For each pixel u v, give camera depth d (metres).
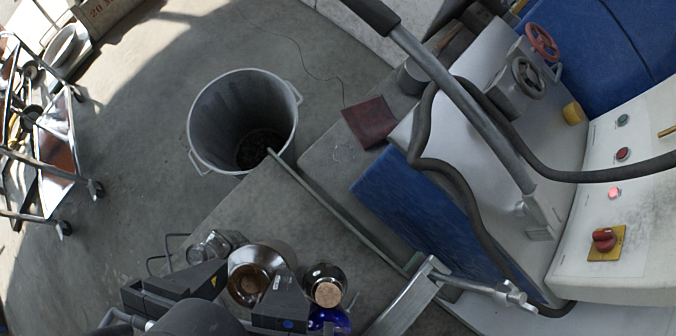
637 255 0.130
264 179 0.354
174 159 1.009
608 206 0.218
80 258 0.754
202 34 1.214
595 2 0.230
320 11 1.345
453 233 0.370
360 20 1.198
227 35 1.232
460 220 0.320
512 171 0.237
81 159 0.894
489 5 0.977
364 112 0.760
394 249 0.667
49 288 0.612
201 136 0.734
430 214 0.382
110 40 1.113
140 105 1.044
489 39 0.363
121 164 0.947
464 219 0.310
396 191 0.416
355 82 1.257
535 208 0.241
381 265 0.345
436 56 0.865
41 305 0.538
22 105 0.631
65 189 0.676
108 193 0.894
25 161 0.369
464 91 0.227
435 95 0.304
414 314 0.299
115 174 0.927
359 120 0.749
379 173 0.411
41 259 0.645
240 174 0.641
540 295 0.286
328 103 1.200
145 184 0.951
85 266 0.752
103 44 1.096
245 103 0.897
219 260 0.200
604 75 0.305
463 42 0.942
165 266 0.292
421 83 0.743
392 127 0.750
